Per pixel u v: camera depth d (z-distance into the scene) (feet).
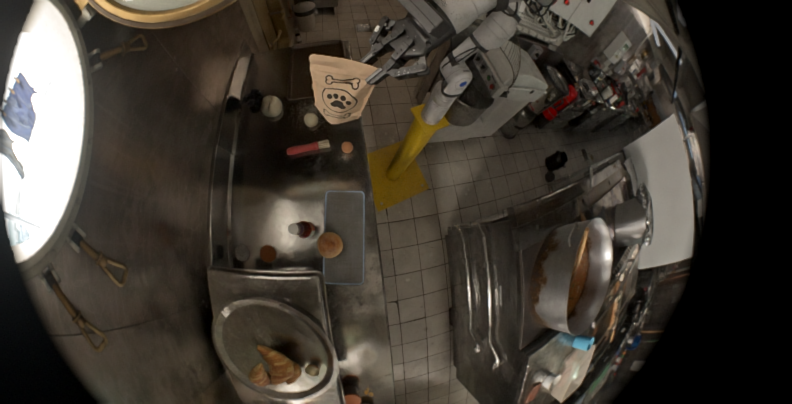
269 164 2.625
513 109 4.400
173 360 0.626
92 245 0.424
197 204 1.800
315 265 2.187
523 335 1.614
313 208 2.437
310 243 2.282
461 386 3.054
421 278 4.644
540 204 2.413
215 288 1.440
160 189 1.264
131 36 0.776
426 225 5.171
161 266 1.049
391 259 4.845
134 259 0.779
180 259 1.321
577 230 1.614
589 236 1.816
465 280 3.671
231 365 1.085
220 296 1.415
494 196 5.458
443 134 5.376
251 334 1.295
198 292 1.407
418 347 3.850
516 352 1.549
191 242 1.557
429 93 5.276
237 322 1.328
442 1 0.736
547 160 5.784
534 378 0.971
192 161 1.806
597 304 1.003
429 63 5.191
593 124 5.558
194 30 1.665
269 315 1.395
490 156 5.947
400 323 4.175
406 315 4.259
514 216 2.390
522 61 3.138
